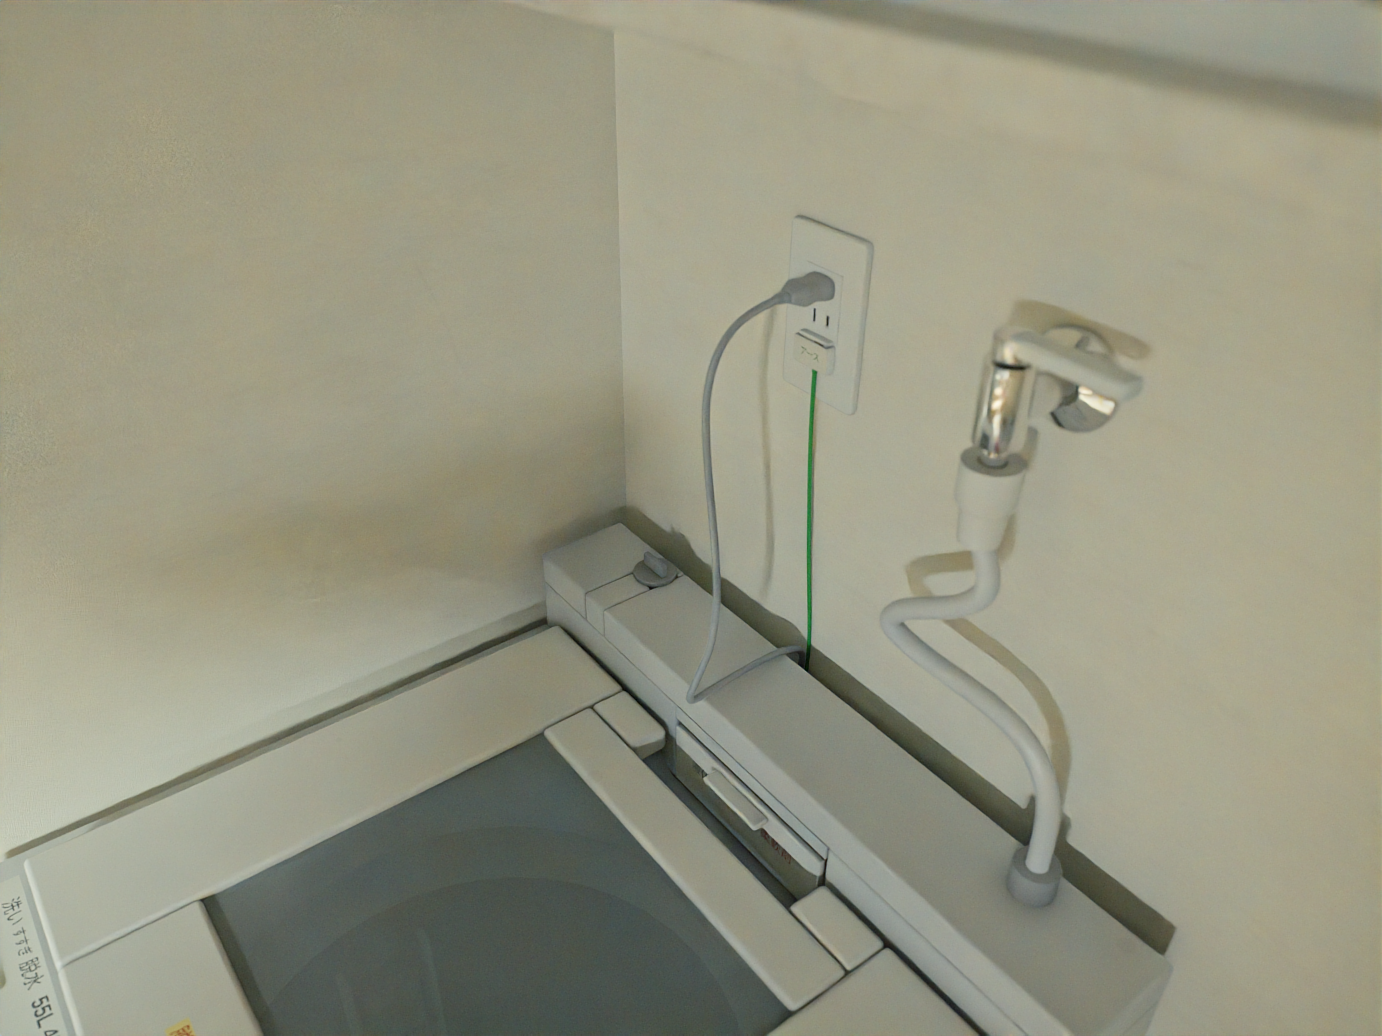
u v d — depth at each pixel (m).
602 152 0.870
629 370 0.975
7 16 0.604
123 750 0.851
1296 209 0.206
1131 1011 0.622
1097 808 0.691
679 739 0.868
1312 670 0.542
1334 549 0.513
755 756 0.783
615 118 0.864
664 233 0.863
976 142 0.599
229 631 0.860
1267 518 0.535
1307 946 0.598
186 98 0.675
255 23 0.679
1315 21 0.219
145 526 0.781
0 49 0.608
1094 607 0.639
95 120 0.651
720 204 0.795
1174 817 0.643
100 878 0.751
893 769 0.764
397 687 0.991
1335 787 0.553
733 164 0.768
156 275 0.710
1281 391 0.509
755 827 0.787
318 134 0.732
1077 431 0.602
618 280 0.936
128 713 0.839
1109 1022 0.610
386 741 0.860
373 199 0.775
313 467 0.841
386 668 0.973
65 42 0.625
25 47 0.615
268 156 0.719
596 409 0.986
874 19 0.279
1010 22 0.274
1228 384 0.528
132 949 0.706
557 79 0.819
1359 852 0.554
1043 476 0.638
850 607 0.828
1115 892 0.702
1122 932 0.657
